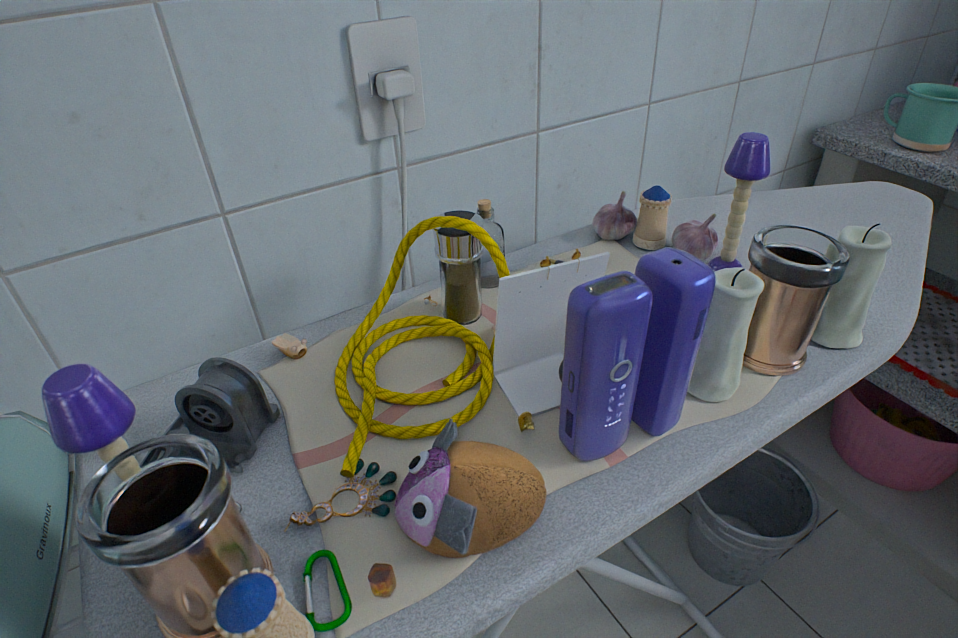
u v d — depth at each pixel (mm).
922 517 1302
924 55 1176
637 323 387
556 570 400
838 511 1393
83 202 515
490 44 650
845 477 1402
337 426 506
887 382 1157
